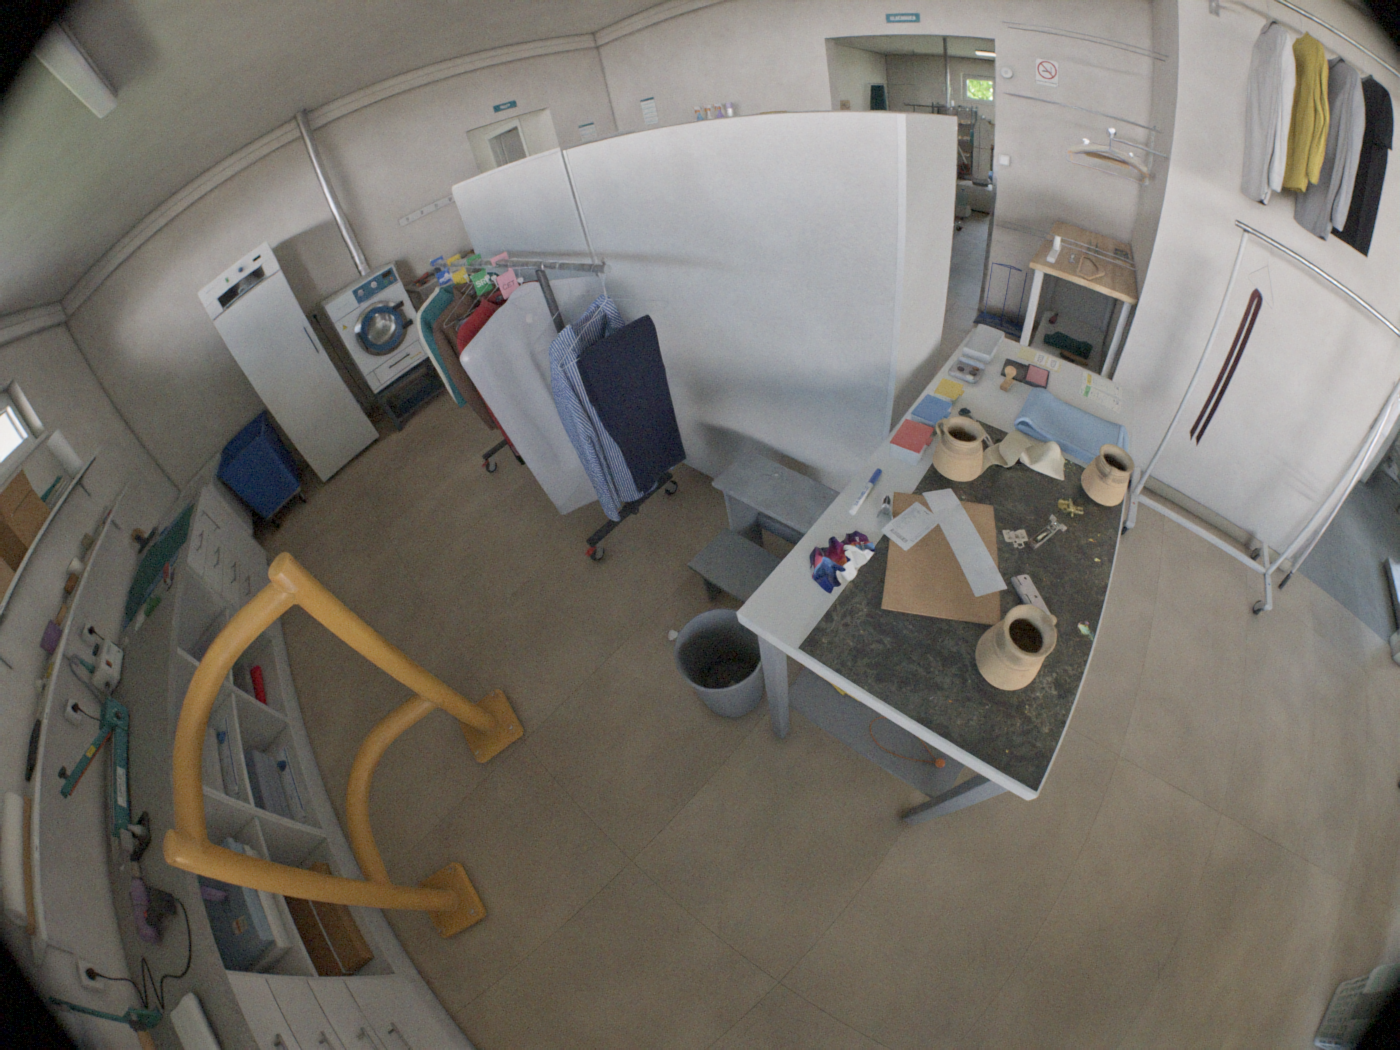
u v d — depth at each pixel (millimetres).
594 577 1983
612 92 3646
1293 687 905
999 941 838
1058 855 960
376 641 1037
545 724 1560
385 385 3001
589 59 3275
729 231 1141
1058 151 1873
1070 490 855
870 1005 801
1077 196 1999
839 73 5819
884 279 954
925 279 1024
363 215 2716
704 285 1351
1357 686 674
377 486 2781
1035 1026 593
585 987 922
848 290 1041
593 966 973
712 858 1194
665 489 2197
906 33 1870
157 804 485
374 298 2621
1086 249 1807
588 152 1214
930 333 1214
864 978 866
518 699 1639
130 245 1115
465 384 1866
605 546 2091
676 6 2470
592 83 3484
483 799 1376
